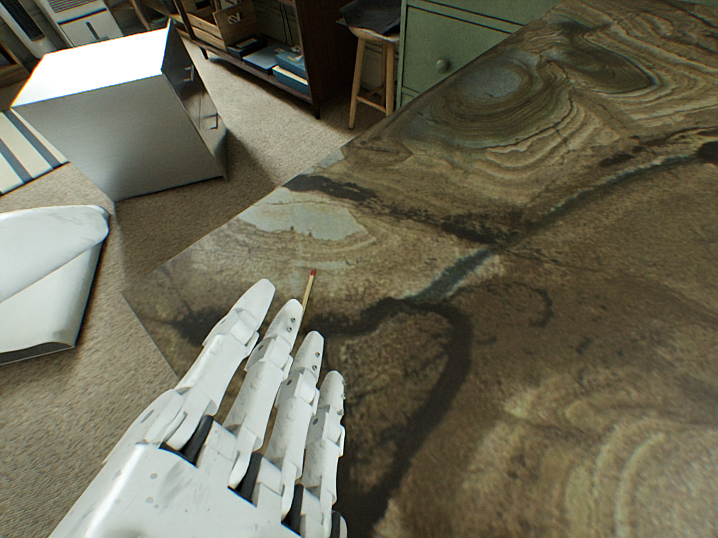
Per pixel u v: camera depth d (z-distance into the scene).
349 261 0.234
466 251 0.234
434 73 0.933
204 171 1.341
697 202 0.250
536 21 0.451
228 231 0.255
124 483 0.063
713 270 0.216
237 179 1.396
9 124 1.718
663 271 0.217
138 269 1.146
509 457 0.162
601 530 0.144
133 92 1.040
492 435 0.167
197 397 0.090
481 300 0.211
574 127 0.311
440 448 0.165
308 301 0.217
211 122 1.372
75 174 1.465
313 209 0.265
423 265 0.229
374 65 1.630
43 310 0.977
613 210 0.250
